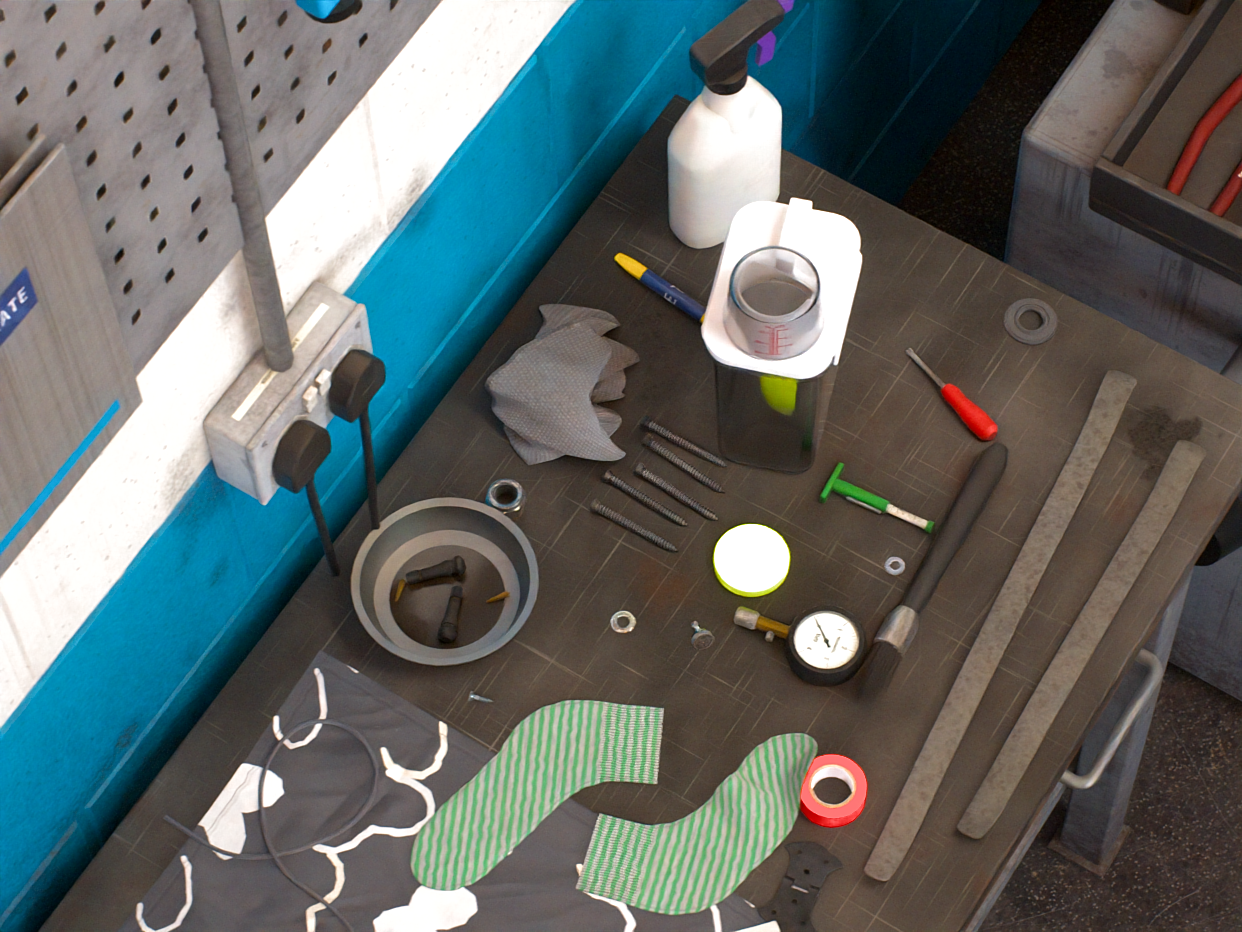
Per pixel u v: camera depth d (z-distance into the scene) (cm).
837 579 276.9
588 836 266.3
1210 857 360.8
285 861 265.7
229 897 264.3
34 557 237.4
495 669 273.5
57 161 199.5
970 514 277.1
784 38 331.3
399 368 282.2
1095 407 282.6
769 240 270.5
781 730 270.5
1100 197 297.8
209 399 250.8
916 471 281.6
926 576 274.3
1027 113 406.9
